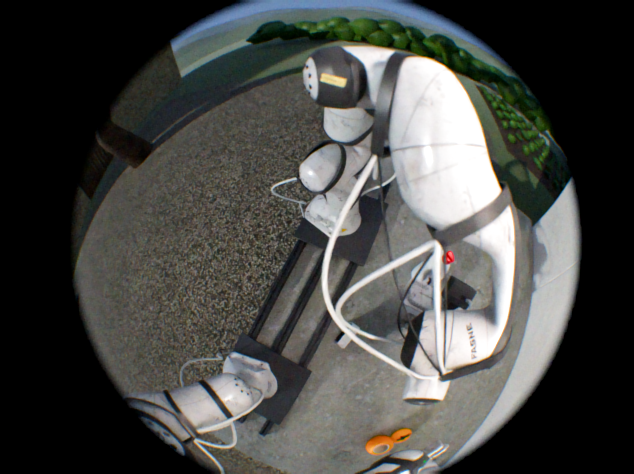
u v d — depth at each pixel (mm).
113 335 1405
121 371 1135
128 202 2388
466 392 529
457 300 346
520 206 1797
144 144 2706
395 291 755
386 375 630
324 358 677
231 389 300
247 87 3370
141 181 2540
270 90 3106
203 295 1664
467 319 219
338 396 611
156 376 1274
